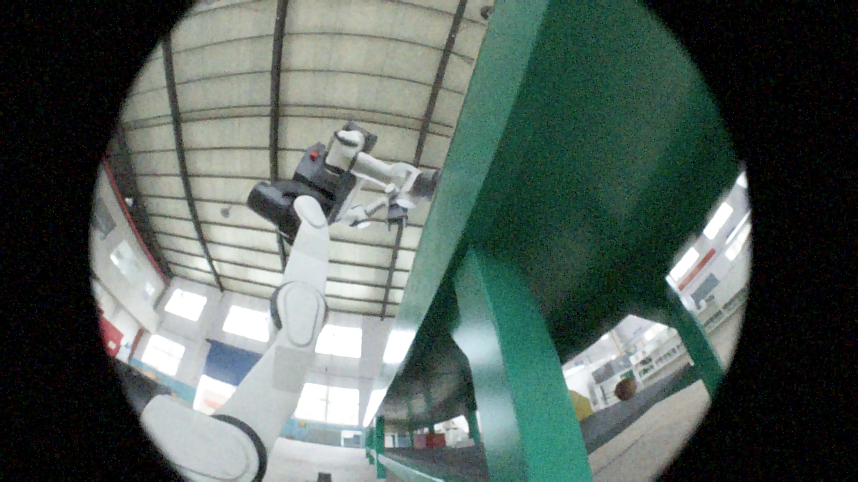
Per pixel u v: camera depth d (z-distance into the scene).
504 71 0.225
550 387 0.187
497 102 0.245
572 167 0.439
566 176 0.455
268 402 0.294
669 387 0.270
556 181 0.464
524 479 0.118
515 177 0.456
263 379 0.318
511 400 0.177
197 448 0.138
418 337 0.529
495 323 0.241
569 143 0.399
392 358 0.807
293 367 0.357
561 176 0.455
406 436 9.239
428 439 1.850
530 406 0.169
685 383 0.326
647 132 0.356
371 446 2.194
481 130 0.290
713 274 8.676
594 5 0.187
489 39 0.265
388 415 2.576
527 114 0.216
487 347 0.243
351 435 8.550
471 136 0.325
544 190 0.479
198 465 0.121
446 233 0.394
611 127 0.363
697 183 0.399
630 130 0.361
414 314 0.548
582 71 0.289
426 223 0.547
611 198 0.499
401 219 1.208
